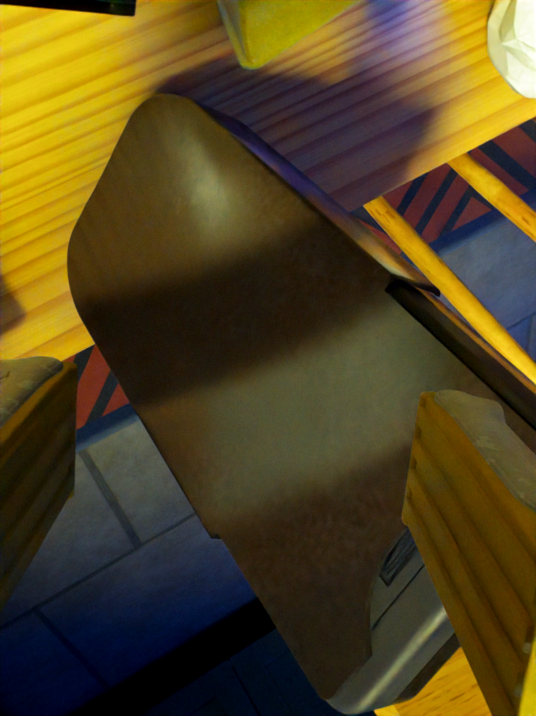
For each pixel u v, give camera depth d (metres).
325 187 0.334
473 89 0.344
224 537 0.204
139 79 0.262
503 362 0.175
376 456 0.174
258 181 0.216
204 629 2.110
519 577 0.086
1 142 0.251
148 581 1.823
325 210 0.203
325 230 0.196
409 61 0.316
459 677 0.414
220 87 0.280
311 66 0.294
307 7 0.261
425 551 0.123
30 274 0.286
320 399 0.188
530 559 0.085
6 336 0.298
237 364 0.211
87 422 1.401
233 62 0.276
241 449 0.204
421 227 1.544
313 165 0.324
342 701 0.173
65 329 0.310
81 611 1.759
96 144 0.269
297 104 0.301
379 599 0.171
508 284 1.837
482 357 0.167
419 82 0.326
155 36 0.256
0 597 0.100
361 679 0.171
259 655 1.992
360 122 0.322
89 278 0.270
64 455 0.128
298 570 0.185
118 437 1.474
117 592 1.786
